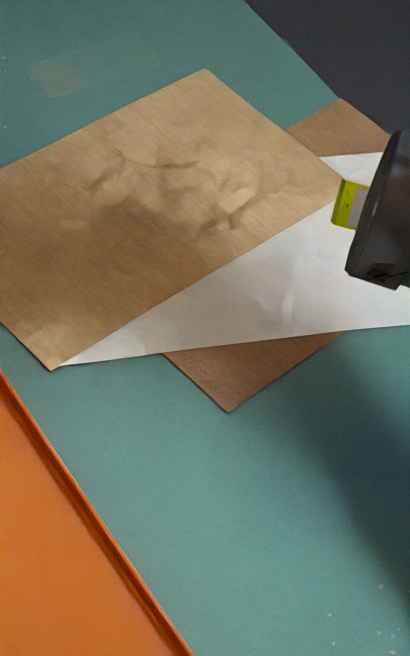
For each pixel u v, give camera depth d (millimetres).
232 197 1056
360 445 932
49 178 1047
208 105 1120
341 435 935
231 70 1153
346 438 934
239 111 1120
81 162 1063
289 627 841
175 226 1030
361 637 842
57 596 831
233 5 1208
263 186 1067
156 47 1160
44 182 1044
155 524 875
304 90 1148
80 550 852
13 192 1034
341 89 2393
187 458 909
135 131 1091
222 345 968
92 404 926
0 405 912
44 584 835
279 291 1004
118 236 1017
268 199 1059
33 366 940
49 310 968
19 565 841
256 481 904
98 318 968
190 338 967
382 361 979
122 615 828
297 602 852
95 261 999
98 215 1029
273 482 905
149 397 936
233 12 1202
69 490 875
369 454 928
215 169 1072
